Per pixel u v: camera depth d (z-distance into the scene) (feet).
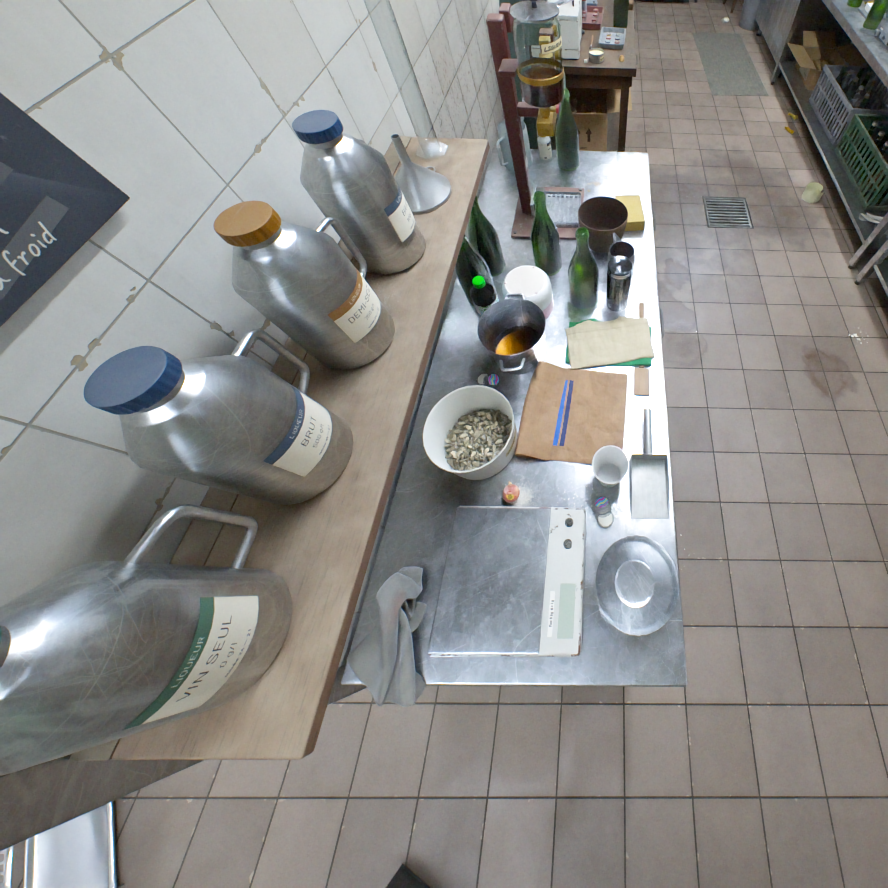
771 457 6.029
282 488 1.451
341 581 1.474
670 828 3.981
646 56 13.071
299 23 2.065
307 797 4.021
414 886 3.661
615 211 4.512
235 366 1.259
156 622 0.969
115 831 3.865
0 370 1.063
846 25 8.265
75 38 1.196
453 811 3.999
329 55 2.294
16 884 3.676
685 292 7.721
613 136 9.401
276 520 1.577
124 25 1.317
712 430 6.231
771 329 7.308
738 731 4.378
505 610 2.540
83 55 1.215
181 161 1.505
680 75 12.439
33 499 1.131
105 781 1.301
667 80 12.242
